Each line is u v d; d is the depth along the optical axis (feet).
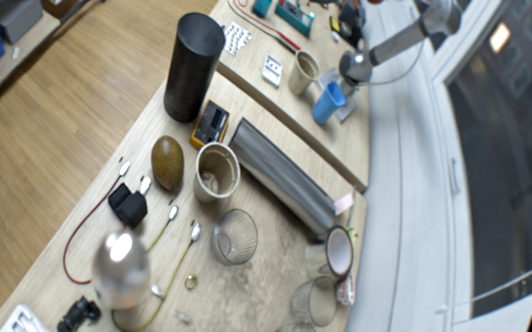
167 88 1.850
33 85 5.394
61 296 1.360
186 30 1.685
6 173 4.426
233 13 2.646
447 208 0.826
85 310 1.268
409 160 1.165
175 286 1.407
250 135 1.593
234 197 1.679
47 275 1.416
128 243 0.615
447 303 0.505
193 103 1.750
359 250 1.395
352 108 2.019
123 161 1.802
